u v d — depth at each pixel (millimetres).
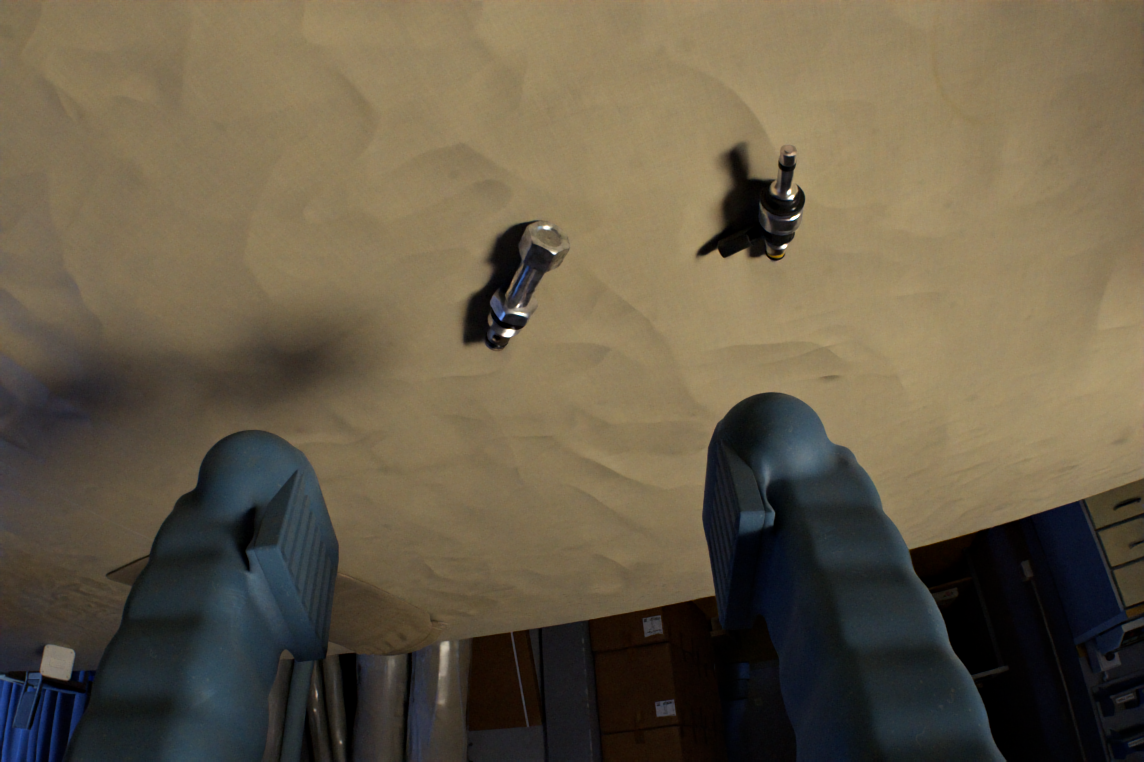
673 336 358
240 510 133
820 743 94
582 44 209
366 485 486
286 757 2823
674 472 509
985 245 306
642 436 454
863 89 228
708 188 270
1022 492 644
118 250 261
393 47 203
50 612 821
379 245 283
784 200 253
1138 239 303
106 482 455
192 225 257
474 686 3179
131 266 271
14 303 276
